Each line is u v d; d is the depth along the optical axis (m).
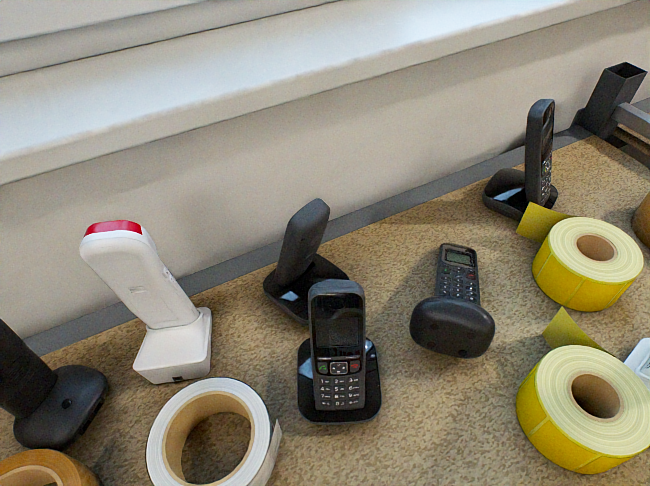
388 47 0.457
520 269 0.538
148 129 0.391
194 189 0.503
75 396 0.405
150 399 0.442
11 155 0.353
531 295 0.512
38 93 0.414
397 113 0.571
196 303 0.519
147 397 0.443
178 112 0.393
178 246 0.553
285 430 0.417
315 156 0.556
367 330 0.488
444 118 0.622
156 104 0.394
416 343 0.475
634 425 0.354
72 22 0.415
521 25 0.518
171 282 0.380
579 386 0.405
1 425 0.429
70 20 0.413
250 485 0.349
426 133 0.626
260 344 0.480
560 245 0.484
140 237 0.328
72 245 0.479
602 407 0.393
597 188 0.633
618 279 0.451
